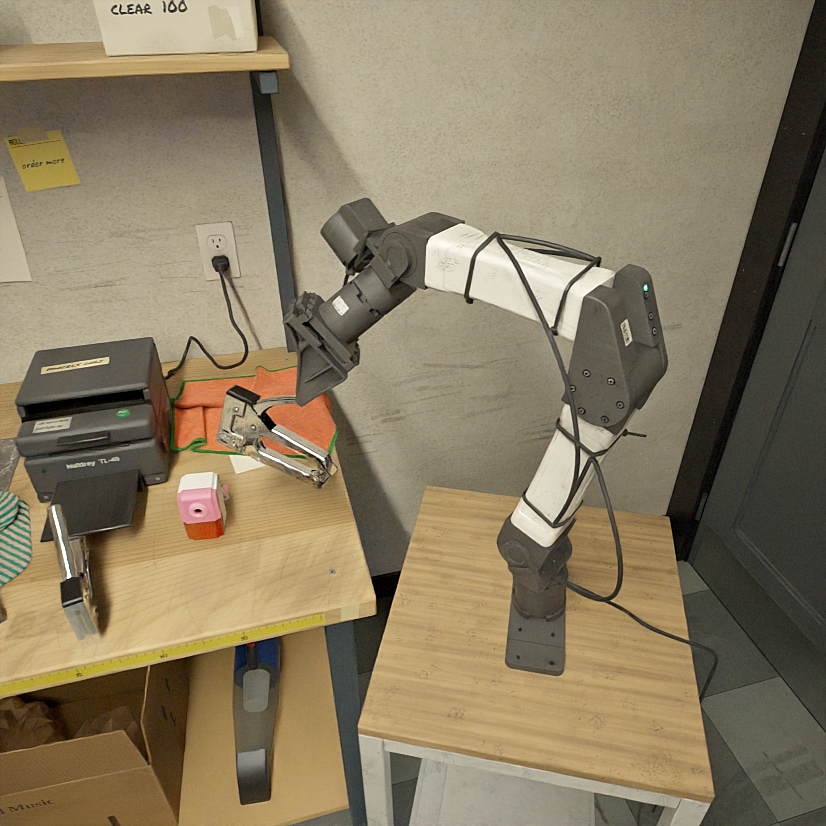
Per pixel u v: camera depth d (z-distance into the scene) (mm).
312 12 1111
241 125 1179
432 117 1257
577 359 589
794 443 1588
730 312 1678
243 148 1201
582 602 861
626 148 1397
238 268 1316
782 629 1708
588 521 984
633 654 797
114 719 1309
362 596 867
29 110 1084
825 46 1300
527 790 1282
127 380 1016
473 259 636
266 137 1154
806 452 1556
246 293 1355
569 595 870
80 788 1148
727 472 1825
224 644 837
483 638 817
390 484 1752
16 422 1198
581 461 668
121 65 836
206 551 935
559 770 692
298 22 1114
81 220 1197
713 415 1806
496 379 1649
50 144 1114
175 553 932
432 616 844
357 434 1631
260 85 901
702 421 1856
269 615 843
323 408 1223
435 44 1188
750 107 1419
